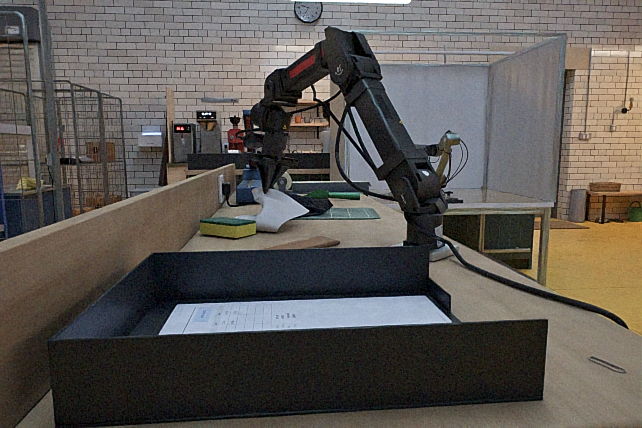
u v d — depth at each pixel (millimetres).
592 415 315
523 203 2776
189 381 306
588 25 6499
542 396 340
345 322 476
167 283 548
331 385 316
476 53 3222
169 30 5972
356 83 852
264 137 1098
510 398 332
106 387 301
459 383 325
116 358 299
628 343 431
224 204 1531
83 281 415
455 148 3728
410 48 6304
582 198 6614
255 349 307
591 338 443
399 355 318
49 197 3991
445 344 320
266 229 1002
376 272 572
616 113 6724
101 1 5846
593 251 4815
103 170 5182
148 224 630
